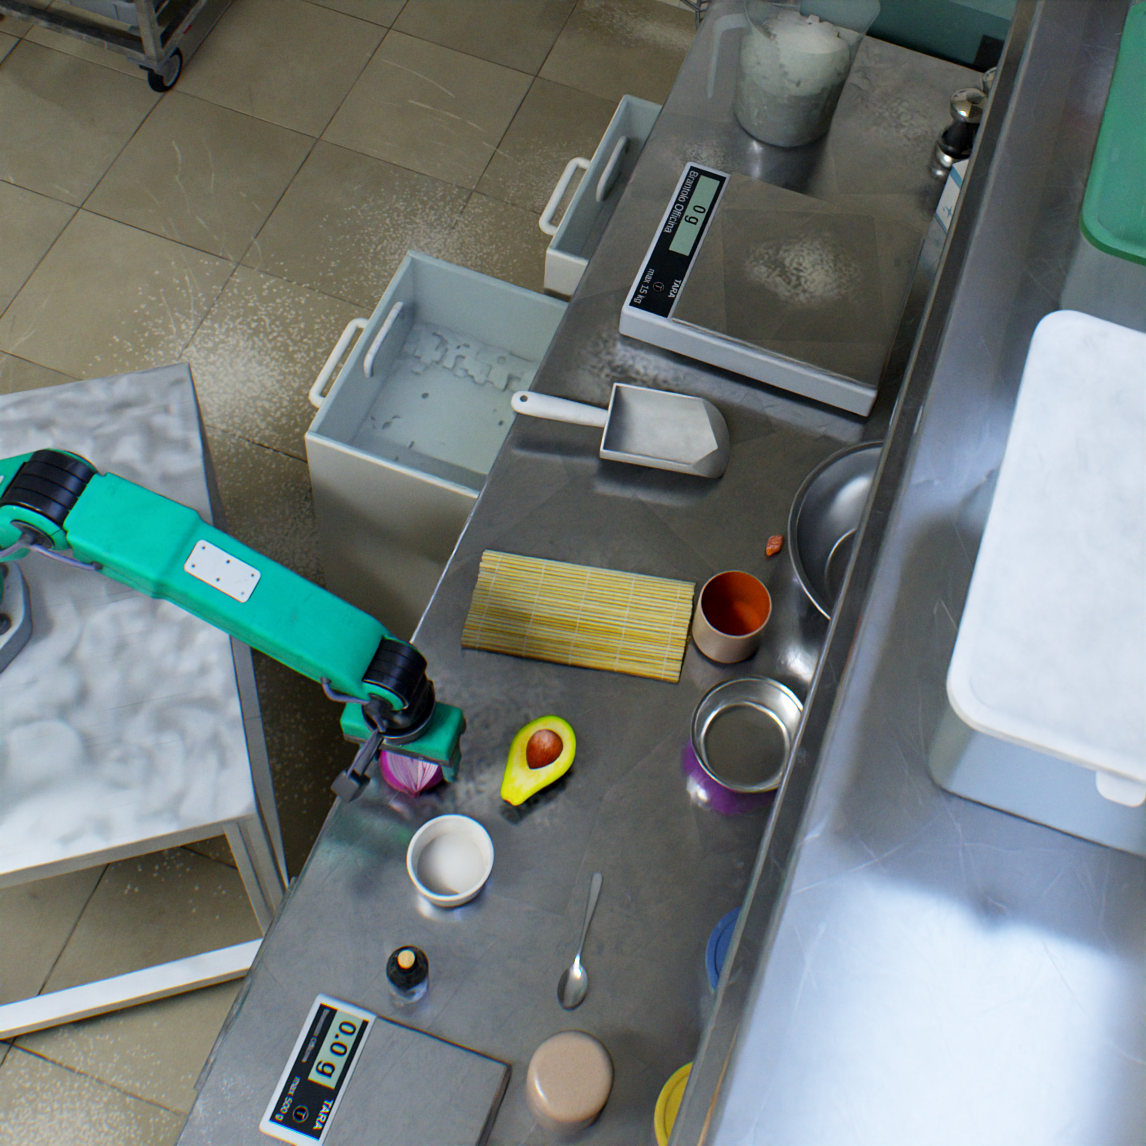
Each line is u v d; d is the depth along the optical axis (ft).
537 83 11.556
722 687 5.940
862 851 3.086
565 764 5.732
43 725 5.970
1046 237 4.058
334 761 8.533
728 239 7.051
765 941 2.997
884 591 3.422
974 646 2.867
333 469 7.354
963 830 3.136
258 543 9.210
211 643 6.250
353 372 7.502
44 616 6.219
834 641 4.592
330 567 8.184
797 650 6.221
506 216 10.824
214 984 7.796
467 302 8.009
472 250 10.624
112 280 10.115
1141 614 2.954
